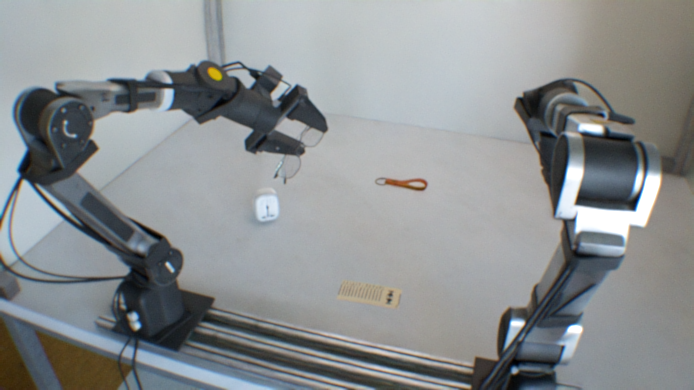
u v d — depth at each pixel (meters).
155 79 0.688
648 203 0.460
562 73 1.389
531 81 1.424
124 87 0.629
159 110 0.699
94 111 0.592
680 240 1.123
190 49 1.498
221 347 0.828
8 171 0.921
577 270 0.480
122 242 0.695
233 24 1.571
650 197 0.457
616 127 0.487
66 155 0.557
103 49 1.131
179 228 1.099
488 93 1.476
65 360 1.714
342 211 1.179
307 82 1.608
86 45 1.073
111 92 0.611
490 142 1.514
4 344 1.741
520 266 1.033
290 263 1.018
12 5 0.848
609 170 0.455
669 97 1.333
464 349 0.844
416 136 1.526
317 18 1.495
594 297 0.957
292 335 0.839
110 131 1.215
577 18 1.303
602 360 0.823
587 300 0.541
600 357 0.829
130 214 1.135
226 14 1.559
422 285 0.977
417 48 1.465
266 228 1.113
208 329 0.838
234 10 1.546
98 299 0.902
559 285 0.506
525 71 1.415
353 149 1.439
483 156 1.436
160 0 1.304
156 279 0.748
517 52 1.395
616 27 1.285
